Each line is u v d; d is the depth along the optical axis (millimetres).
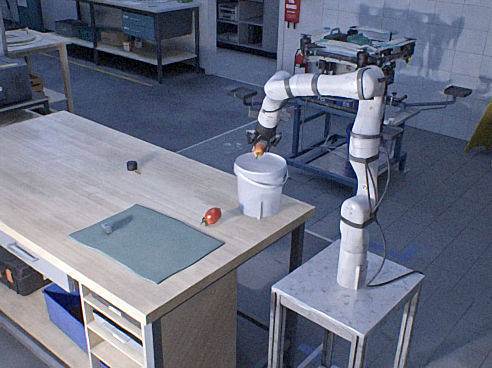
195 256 1923
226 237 2044
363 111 1734
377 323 1777
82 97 6267
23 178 2445
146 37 6684
